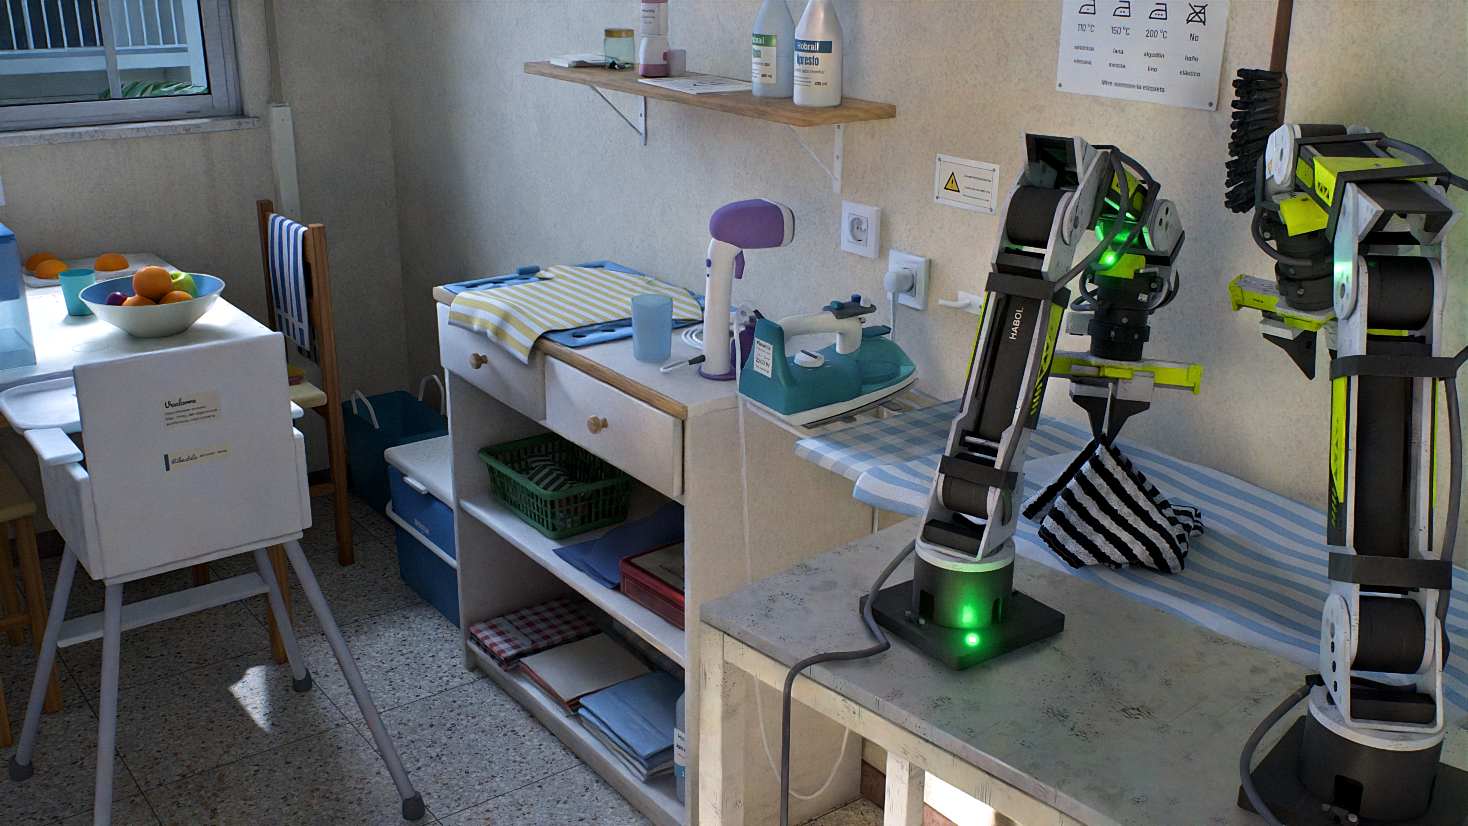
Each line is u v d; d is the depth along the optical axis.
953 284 2.218
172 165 3.514
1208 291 1.847
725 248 2.216
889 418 2.020
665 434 2.199
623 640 3.053
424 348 3.927
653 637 2.399
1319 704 1.089
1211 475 1.808
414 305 3.926
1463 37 1.532
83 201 3.415
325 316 3.341
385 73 3.772
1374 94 1.621
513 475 2.788
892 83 2.243
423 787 2.670
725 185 2.652
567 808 2.612
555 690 2.773
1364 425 1.120
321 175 3.743
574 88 3.022
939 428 1.983
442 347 2.813
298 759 2.755
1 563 3.098
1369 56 1.618
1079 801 1.108
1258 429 1.826
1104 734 1.197
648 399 2.226
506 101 3.275
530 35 3.128
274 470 2.377
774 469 2.300
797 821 2.571
